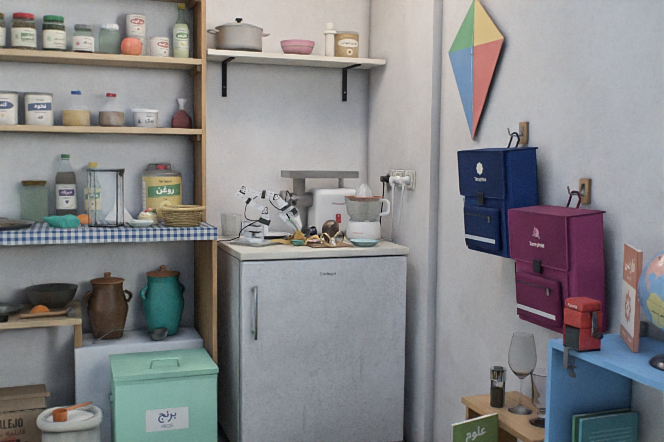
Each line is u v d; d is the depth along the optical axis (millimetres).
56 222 2744
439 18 2873
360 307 2918
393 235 3254
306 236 3155
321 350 2879
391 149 3257
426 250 2956
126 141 3147
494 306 2564
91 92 3084
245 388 2789
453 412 2853
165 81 3180
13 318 2777
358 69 3468
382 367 2972
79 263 3125
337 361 2905
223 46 3077
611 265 2005
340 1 3411
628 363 1629
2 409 2753
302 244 2965
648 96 1865
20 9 2967
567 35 2163
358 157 3505
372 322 2941
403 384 3012
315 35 3385
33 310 2825
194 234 2815
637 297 1707
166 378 2655
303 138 3407
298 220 2999
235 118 3294
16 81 2984
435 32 2873
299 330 2841
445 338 2904
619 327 1979
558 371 1841
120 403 2609
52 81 3030
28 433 2774
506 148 2316
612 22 1983
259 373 2802
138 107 3152
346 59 3213
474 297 2690
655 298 1546
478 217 2339
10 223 2836
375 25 3399
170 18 3165
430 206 2928
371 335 2944
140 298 3221
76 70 3057
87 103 3082
